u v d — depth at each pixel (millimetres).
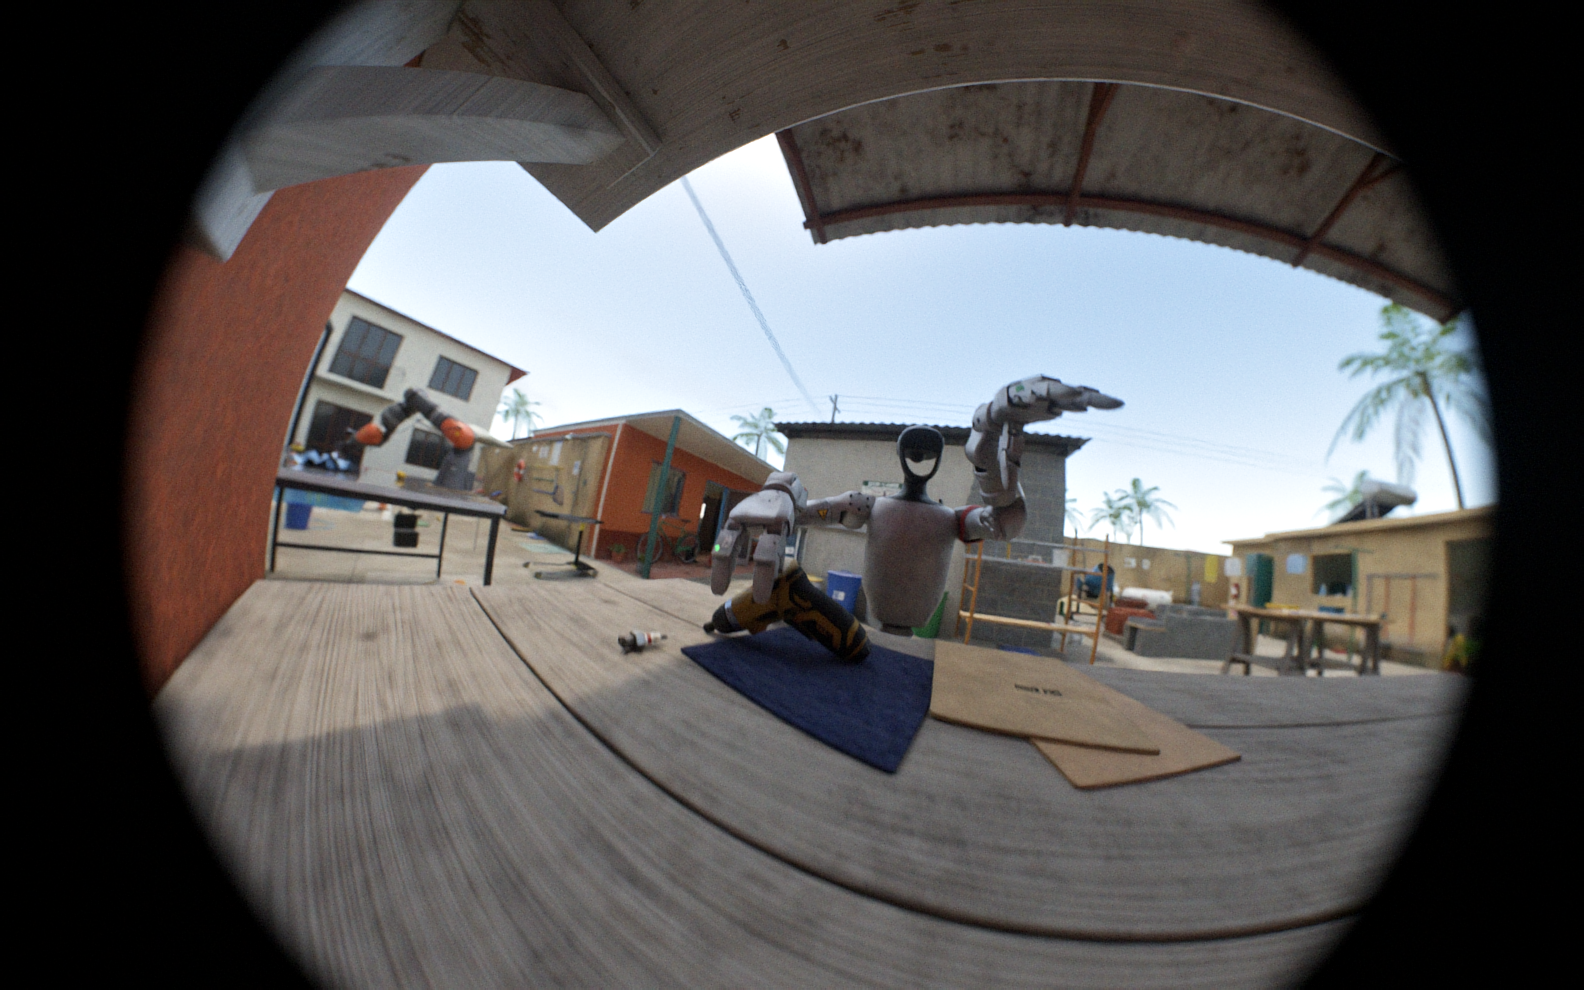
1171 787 100
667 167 158
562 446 5309
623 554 4679
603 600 391
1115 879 59
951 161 743
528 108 67
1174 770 111
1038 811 112
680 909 60
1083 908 52
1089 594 4950
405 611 164
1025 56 61
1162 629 2523
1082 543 7399
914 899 72
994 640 3332
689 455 6389
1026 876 74
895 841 103
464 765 79
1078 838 87
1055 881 68
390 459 5629
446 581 1716
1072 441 3222
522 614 261
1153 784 108
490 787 77
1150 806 92
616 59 77
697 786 125
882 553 627
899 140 727
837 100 110
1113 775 125
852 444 4479
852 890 79
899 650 413
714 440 5347
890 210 978
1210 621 2272
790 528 377
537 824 72
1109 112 385
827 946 54
